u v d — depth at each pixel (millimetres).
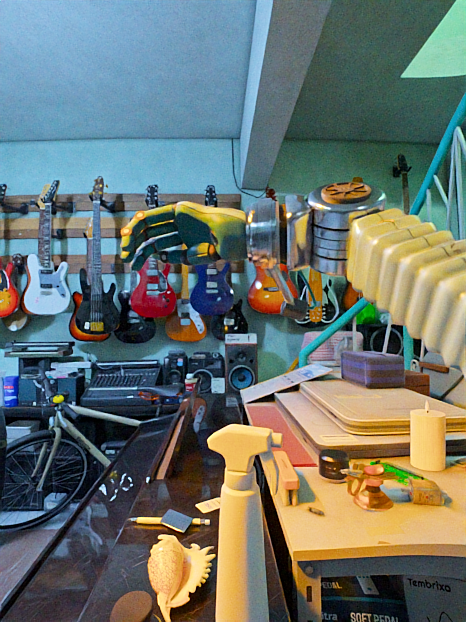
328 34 1823
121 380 2530
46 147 2848
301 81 1592
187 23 1743
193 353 2739
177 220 354
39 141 2847
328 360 2338
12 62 2015
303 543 527
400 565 528
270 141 2144
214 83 2213
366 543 522
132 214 2860
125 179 2866
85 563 695
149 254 374
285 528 571
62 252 2830
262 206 308
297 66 1492
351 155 2944
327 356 2340
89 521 865
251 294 2661
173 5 1652
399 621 858
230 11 1682
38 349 2802
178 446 787
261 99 1729
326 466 734
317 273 2653
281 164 2919
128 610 365
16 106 2383
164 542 470
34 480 2067
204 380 2652
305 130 2791
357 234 267
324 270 322
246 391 1660
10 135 2743
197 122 2661
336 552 513
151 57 1967
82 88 2215
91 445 2060
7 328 2797
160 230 363
